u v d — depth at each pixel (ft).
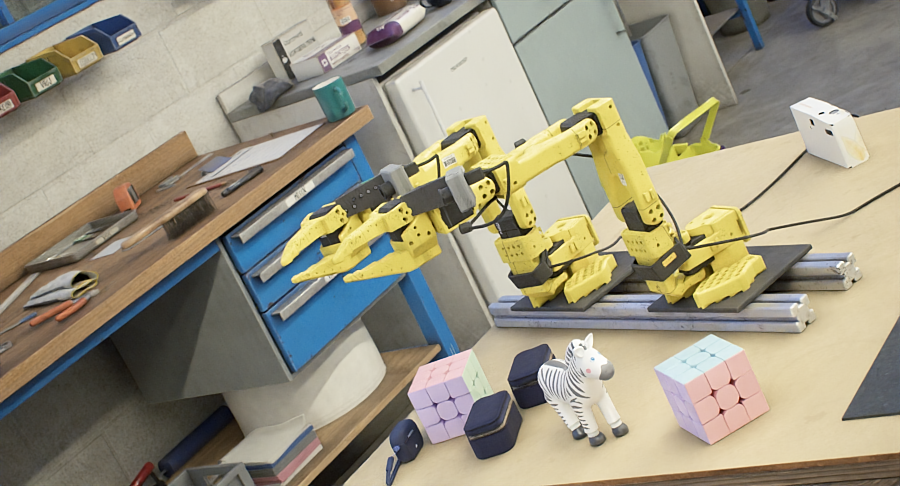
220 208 11.742
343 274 12.623
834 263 5.394
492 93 14.745
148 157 13.906
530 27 15.496
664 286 5.470
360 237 4.960
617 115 5.303
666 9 18.445
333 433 12.638
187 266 11.469
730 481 4.669
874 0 20.138
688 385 4.744
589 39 16.269
